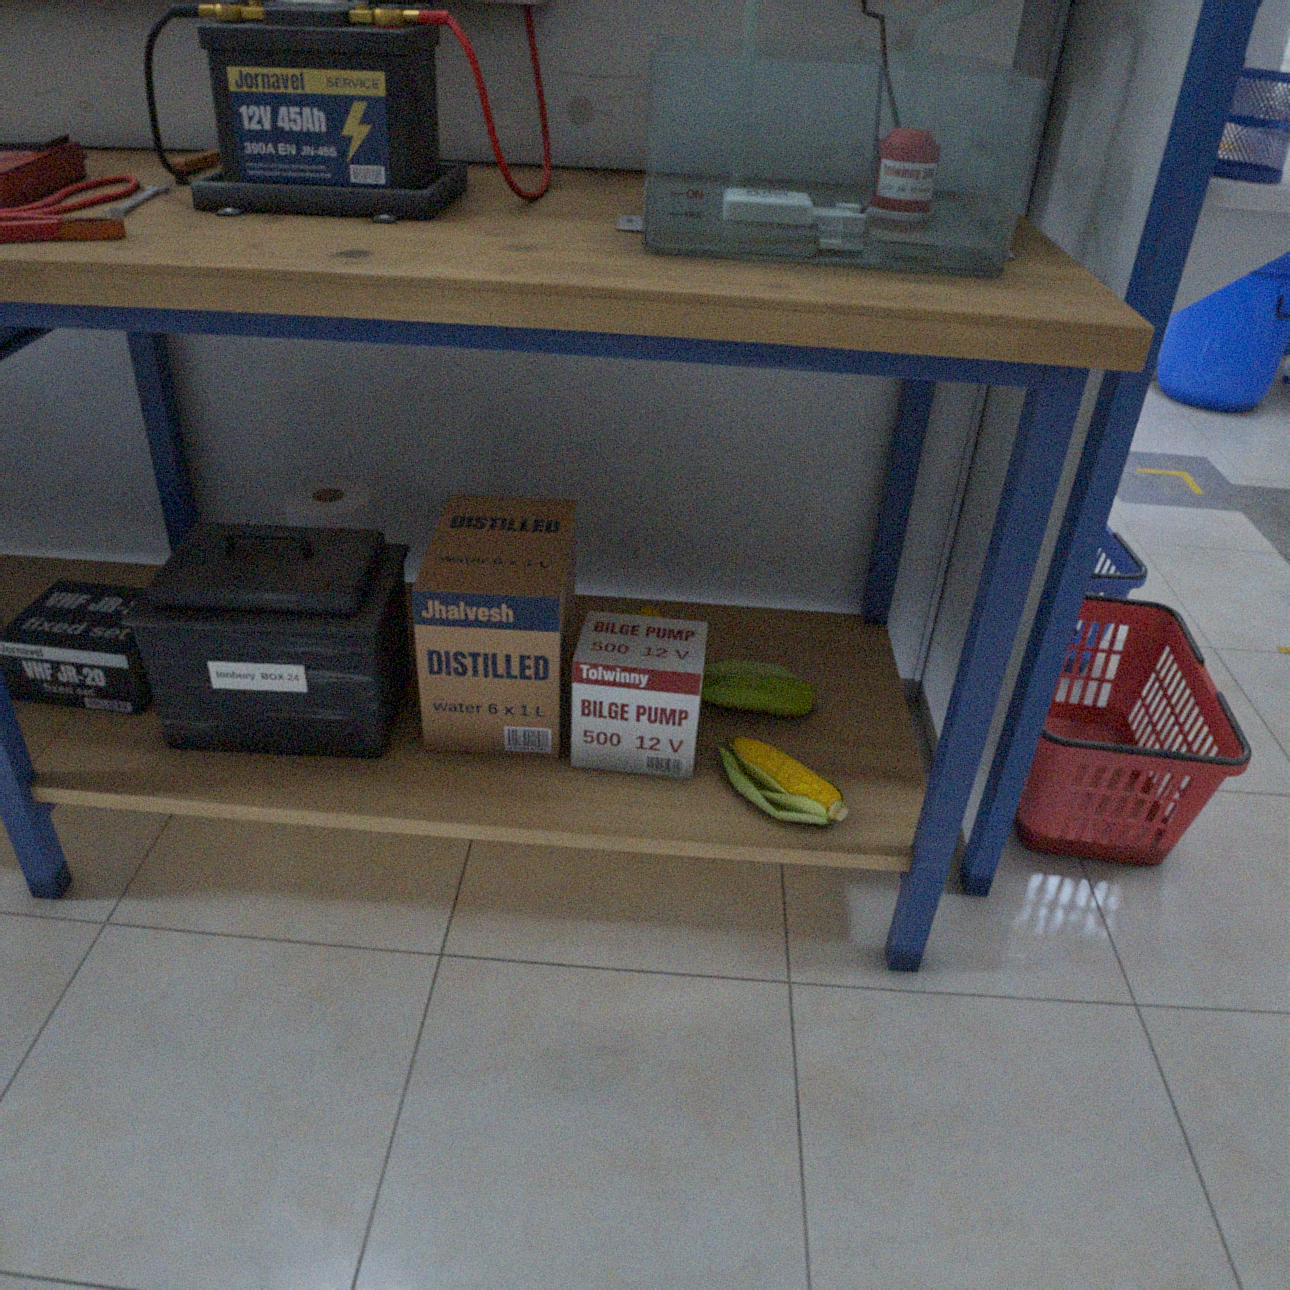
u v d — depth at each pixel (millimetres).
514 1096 1204
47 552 1835
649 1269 1048
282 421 1677
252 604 1283
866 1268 1057
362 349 1605
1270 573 2371
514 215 1102
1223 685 1979
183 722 1368
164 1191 1085
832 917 1456
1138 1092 1240
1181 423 3155
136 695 1437
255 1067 1216
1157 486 2747
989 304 901
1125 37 1124
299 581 1296
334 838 1536
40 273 903
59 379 1657
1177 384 3280
